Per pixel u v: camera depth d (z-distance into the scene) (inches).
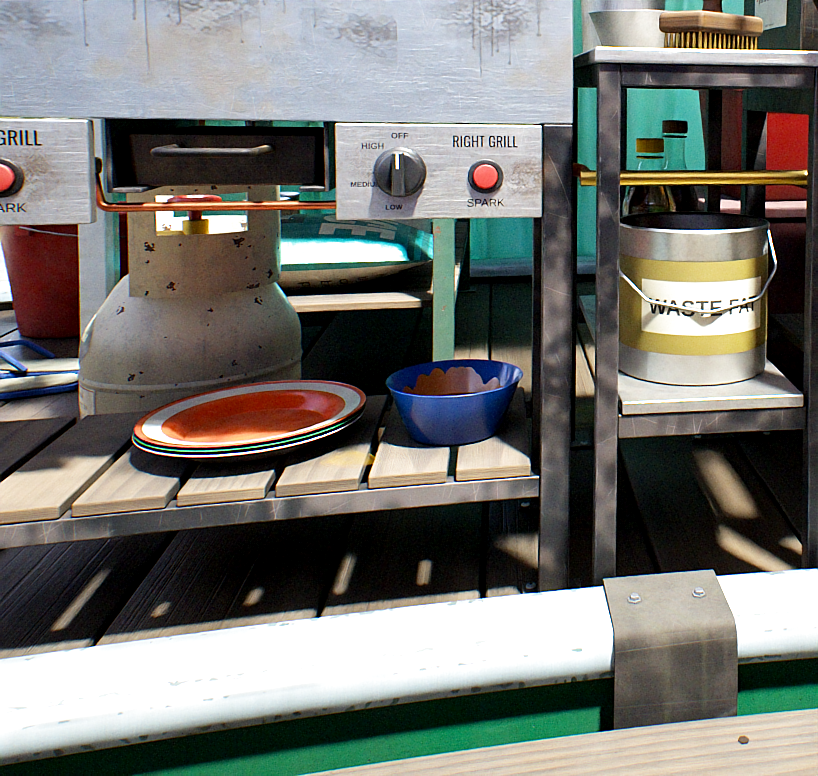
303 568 41.53
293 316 51.03
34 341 78.22
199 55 34.51
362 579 40.52
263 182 36.26
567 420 37.84
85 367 47.19
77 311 78.76
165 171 35.64
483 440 40.36
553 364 37.57
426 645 32.05
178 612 38.54
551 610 34.01
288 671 30.95
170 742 30.68
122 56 34.11
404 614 33.92
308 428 38.51
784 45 48.09
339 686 30.97
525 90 36.58
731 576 36.39
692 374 38.36
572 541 43.60
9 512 34.78
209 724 30.37
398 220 73.24
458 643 32.11
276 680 30.77
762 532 44.67
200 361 46.50
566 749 30.64
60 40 33.76
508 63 36.39
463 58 36.08
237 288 48.06
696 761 30.18
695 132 106.69
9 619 38.61
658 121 106.52
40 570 42.19
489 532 44.50
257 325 48.36
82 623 38.14
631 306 39.28
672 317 38.27
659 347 38.53
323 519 45.99
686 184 37.84
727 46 39.61
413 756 32.03
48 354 70.88
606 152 35.50
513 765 29.99
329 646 32.16
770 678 34.08
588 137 105.32
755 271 39.27
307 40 35.08
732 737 31.24
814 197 37.10
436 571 41.06
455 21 35.93
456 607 34.30
